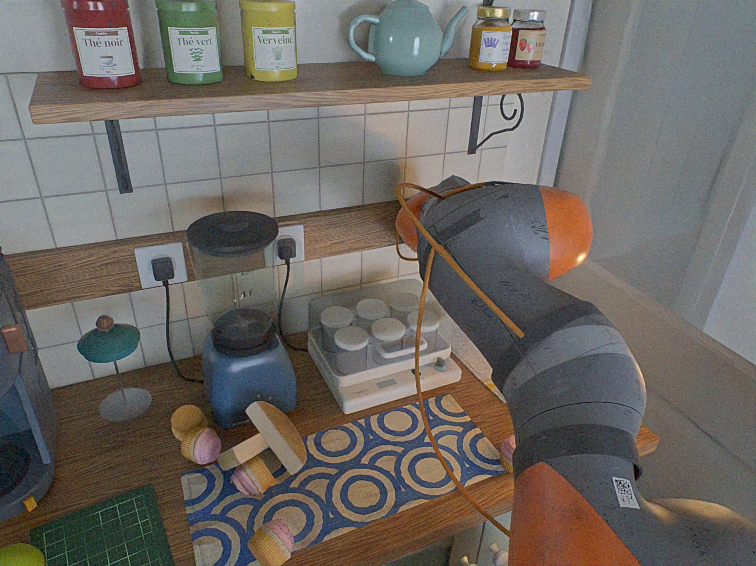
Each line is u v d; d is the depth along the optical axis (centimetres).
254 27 83.2
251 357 99.5
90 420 104.9
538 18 103.7
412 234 102.2
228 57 97.7
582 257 67.7
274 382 102.4
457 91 92.9
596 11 123.5
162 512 88.3
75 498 90.0
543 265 65.3
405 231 103.1
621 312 131.7
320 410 109.4
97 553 81.7
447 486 94.6
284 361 102.5
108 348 93.6
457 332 133.6
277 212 114.6
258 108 80.3
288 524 87.1
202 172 104.2
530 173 140.5
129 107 73.2
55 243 99.1
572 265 67.2
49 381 110.9
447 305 64.3
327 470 96.6
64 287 100.3
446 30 99.0
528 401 52.9
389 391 109.6
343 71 97.7
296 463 93.5
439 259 63.7
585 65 129.1
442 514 89.9
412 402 112.4
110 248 100.4
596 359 51.7
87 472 94.5
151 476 94.2
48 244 98.7
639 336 127.9
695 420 117.7
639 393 51.6
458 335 132.5
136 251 101.7
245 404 101.3
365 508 90.0
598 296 137.8
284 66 86.7
